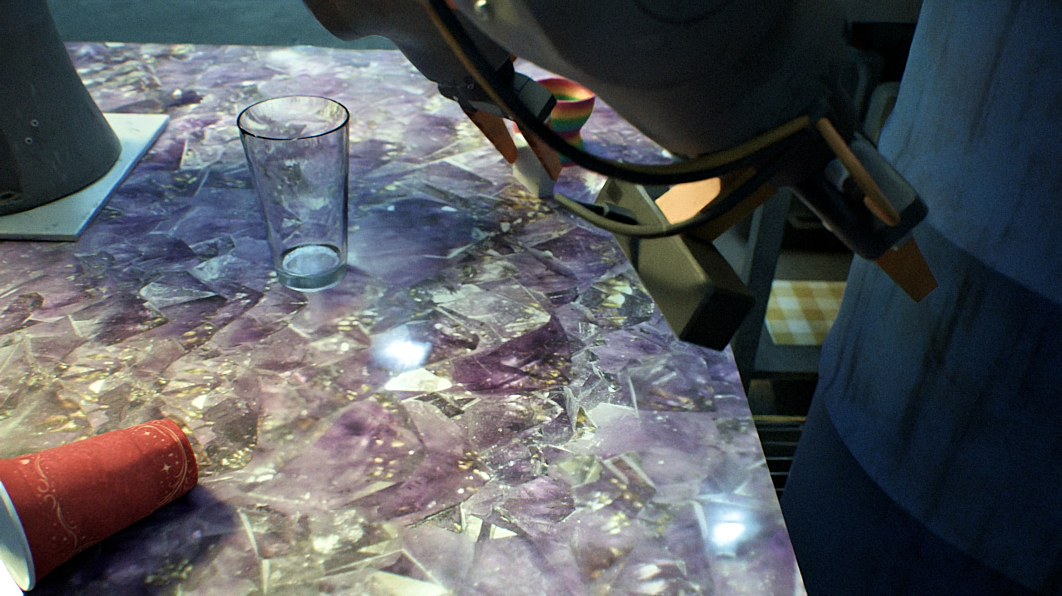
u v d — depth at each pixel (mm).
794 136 353
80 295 760
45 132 854
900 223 382
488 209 910
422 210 903
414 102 1127
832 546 1016
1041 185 681
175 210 883
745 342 1476
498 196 934
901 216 380
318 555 548
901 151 845
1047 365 723
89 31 3371
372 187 939
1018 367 743
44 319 730
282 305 760
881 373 893
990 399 774
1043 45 653
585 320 760
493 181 961
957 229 756
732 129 354
